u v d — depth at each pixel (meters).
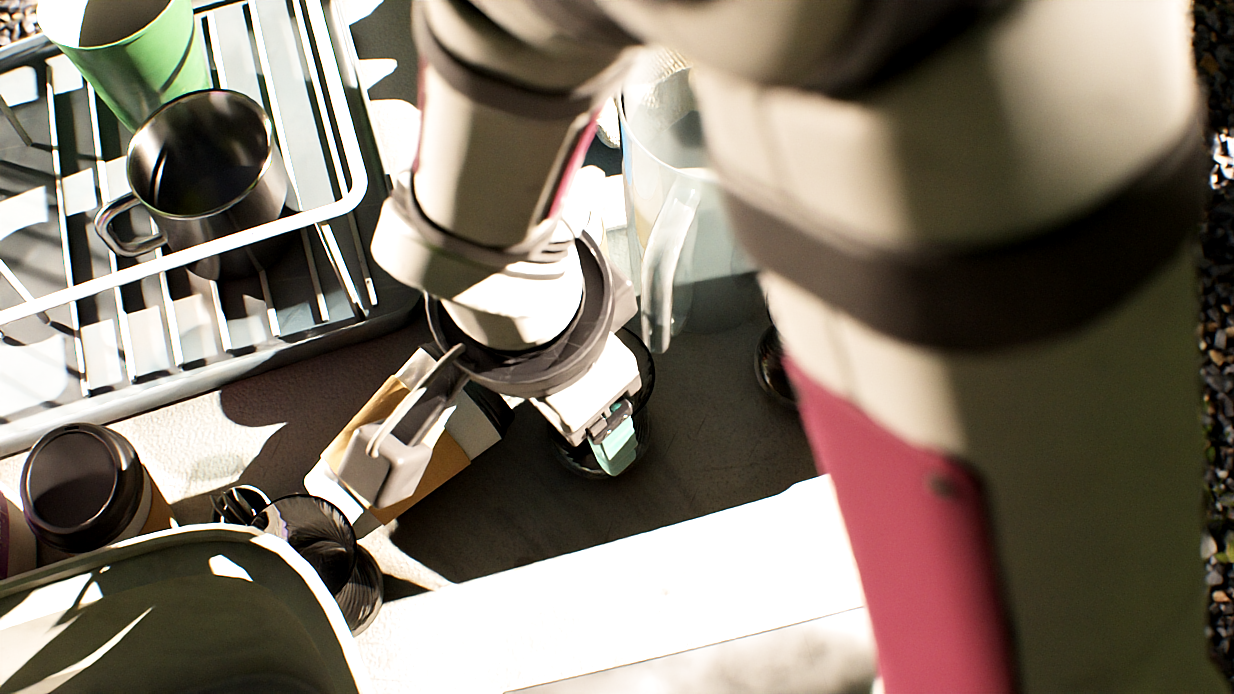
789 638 0.633
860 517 0.191
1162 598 0.179
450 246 0.345
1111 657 0.179
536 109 0.234
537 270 0.380
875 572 0.199
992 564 0.167
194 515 0.673
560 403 0.485
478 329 0.431
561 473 0.685
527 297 0.381
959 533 0.166
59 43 0.664
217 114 0.712
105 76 0.694
